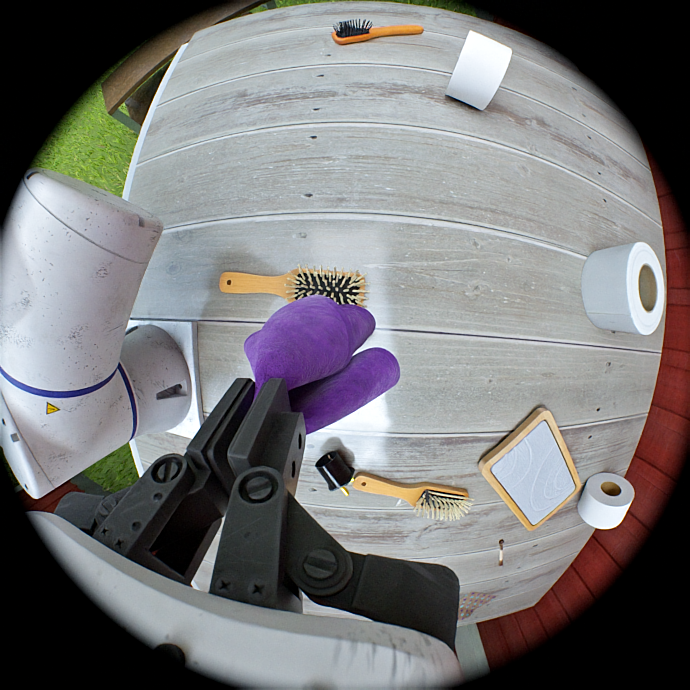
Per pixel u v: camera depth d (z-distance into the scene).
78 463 0.158
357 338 0.174
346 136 0.309
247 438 0.058
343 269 0.309
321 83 0.292
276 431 0.072
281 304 0.352
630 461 0.349
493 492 0.376
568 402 0.343
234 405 0.073
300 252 0.340
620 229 0.284
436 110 0.290
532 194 0.299
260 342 0.110
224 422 0.065
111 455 1.417
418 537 0.400
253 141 0.317
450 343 0.345
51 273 0.093
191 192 0.335
